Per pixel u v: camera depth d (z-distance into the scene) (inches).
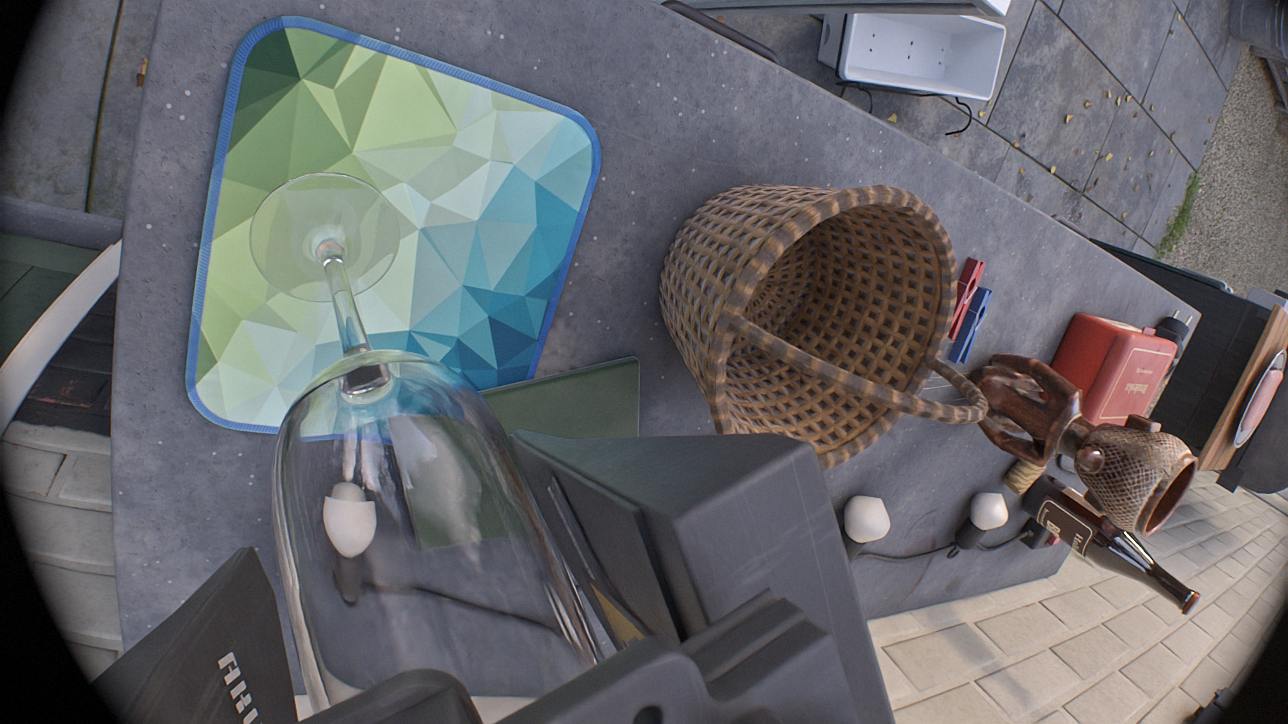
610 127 12.79
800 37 51.84
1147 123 82.76
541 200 12.60
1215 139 96.11
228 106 9.48
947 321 13.58
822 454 13.69
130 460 10.78
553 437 4.49
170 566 11.89
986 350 22.59
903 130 61.16
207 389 10.95
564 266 13.40
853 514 21.12
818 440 14.14
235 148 9.76
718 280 11.57
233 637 3.38
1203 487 80.67
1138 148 83.90
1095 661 29.38
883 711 2.91
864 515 20.94
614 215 13.60
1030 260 21.74
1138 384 24.58
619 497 2.97
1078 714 24.79
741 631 2.07
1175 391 55.31
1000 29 53.92
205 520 11.93
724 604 2.56
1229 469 49.60
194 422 11.15
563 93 12.09
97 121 32.16
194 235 10.03
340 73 10.09
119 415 10.42
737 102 13.90
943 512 26.05
